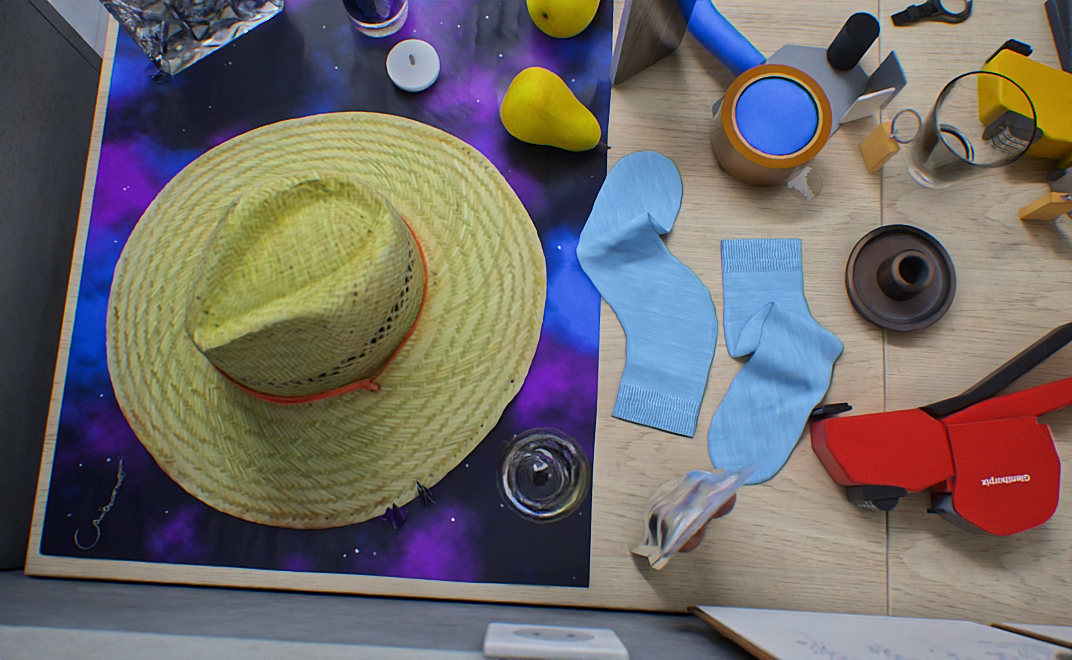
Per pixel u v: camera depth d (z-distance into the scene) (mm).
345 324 651
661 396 794
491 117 841
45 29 819
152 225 806
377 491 764
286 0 860
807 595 767
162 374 768
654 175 831
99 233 815
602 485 782
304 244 653
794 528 777
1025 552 776
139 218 818
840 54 830
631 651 562
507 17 860
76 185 890
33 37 801
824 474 786
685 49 857
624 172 832
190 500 773
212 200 795
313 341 659
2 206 769
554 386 796
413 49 838
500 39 856
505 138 838
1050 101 808
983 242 827
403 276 689
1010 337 811
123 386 783
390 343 730
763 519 778
